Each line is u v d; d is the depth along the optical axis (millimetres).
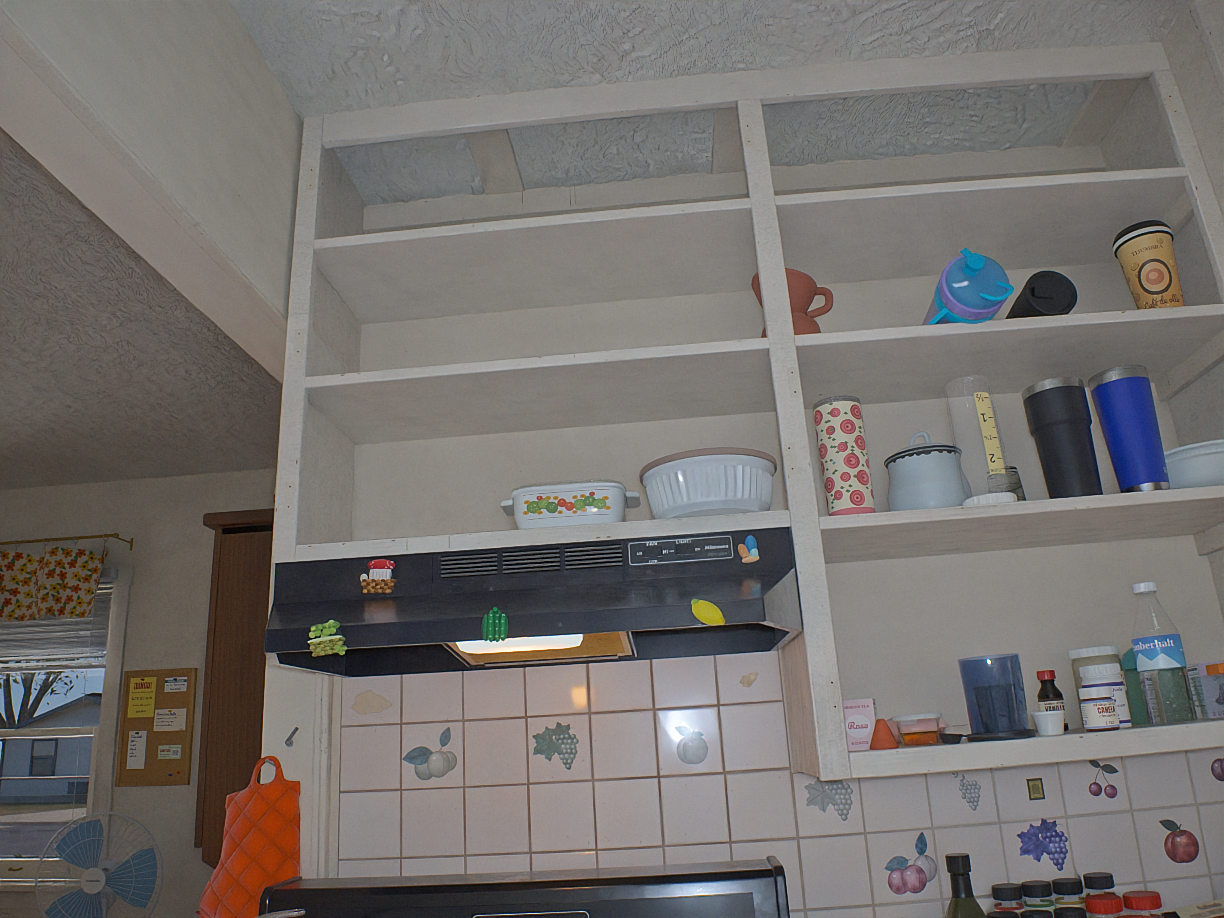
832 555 1433
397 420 1530
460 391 1423
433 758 1453
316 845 1410
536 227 1431
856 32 1417
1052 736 1130
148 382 2563
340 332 1599
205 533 3336
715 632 1480
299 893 1238
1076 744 1123
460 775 1442
